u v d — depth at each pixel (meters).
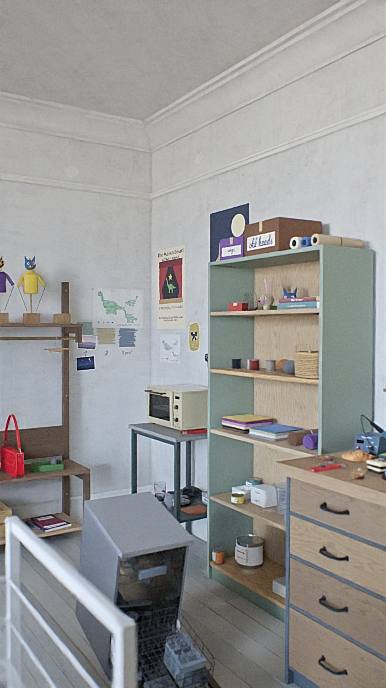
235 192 3.769
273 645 2.719
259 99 3.560
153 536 2.432
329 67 3.084
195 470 4.192
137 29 3.070
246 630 2.855
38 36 3.144
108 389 4.518
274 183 3.456
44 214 4.223
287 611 2.411
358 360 2.794
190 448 4.158
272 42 3.205
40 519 4.021
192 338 4.202
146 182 4.652
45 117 4.146
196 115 4.043
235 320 3.500
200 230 4.106
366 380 2.826
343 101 3.007
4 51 3.316
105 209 4.472
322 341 2.667
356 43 2.903
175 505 3.478
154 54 3.352
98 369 4.470
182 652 2.258
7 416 4.115
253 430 3.179
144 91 3.881
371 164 2.864
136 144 4.563
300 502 2.342
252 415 3.472
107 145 4.469
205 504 3.820
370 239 2.875
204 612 3.035
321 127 3.137
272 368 3.211
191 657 2.239
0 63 3.468
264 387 3.503
